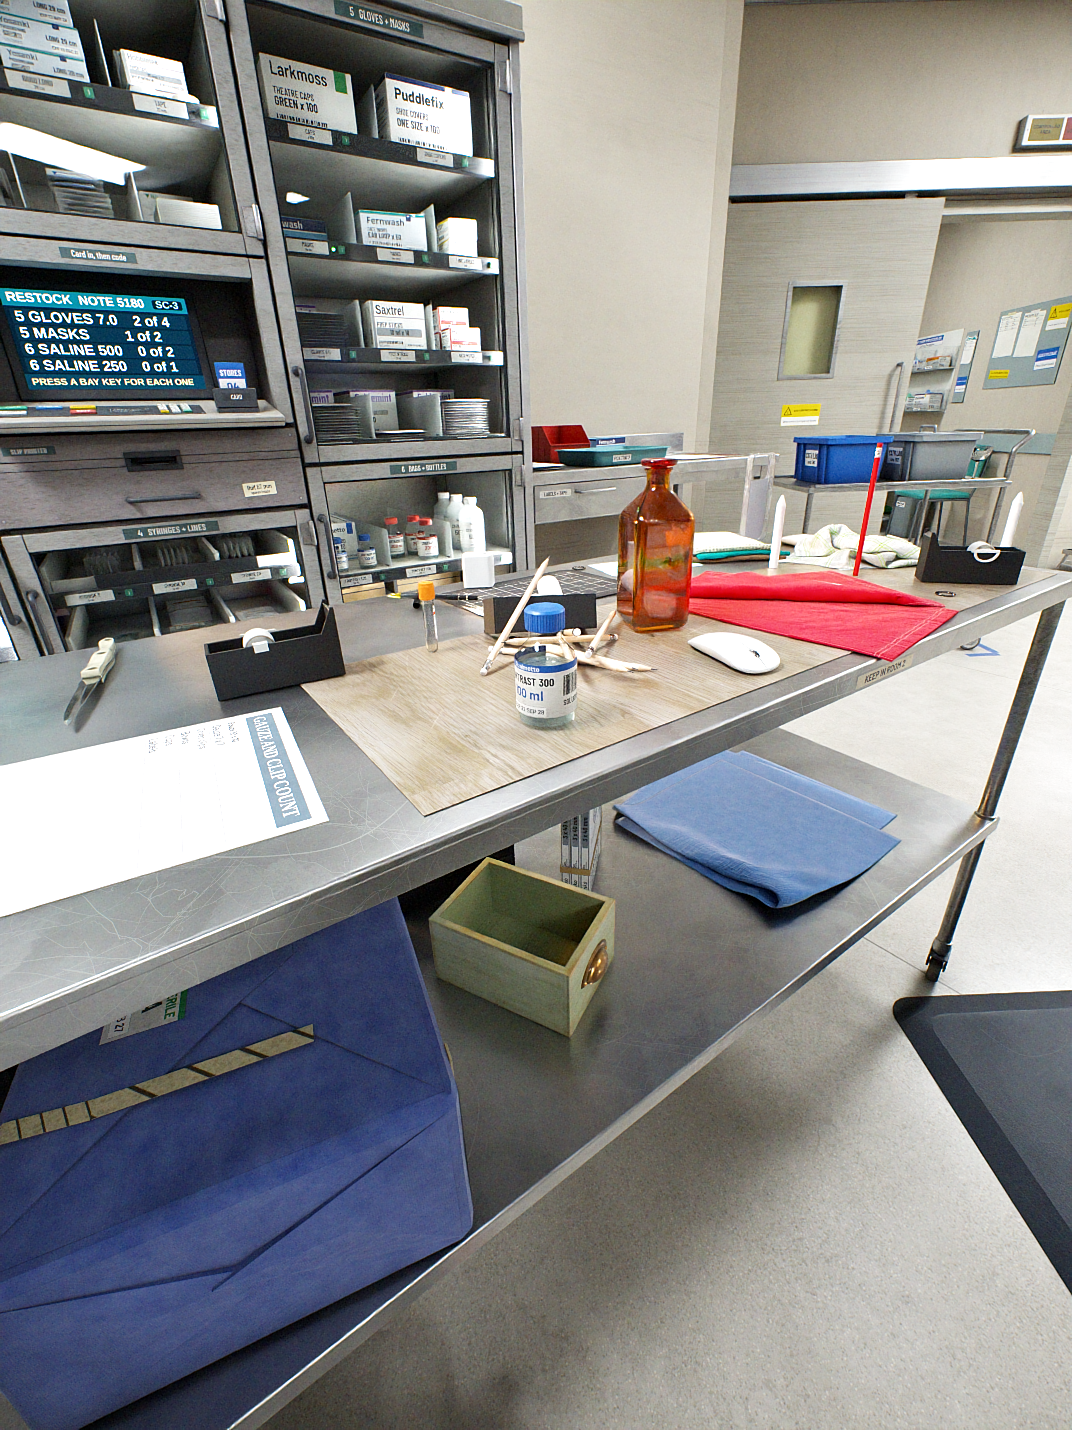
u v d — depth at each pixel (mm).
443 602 899
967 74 3275
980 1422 735
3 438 1256
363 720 539
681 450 3073
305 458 1558
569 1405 758
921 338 5907
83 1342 421
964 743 2234
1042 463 4611
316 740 509
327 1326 510
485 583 958
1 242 1163
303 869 359
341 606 897
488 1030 755
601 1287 861
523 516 1936
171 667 682
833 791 1206
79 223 1209
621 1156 1014
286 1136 458
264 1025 543
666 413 2977
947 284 5534
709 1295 850
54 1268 394
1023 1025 1193
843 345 3710
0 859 374
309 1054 516
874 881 974
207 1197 424
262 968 596
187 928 319
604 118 2363
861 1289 850
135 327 1421
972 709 2486
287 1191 445
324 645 617
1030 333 4660
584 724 518
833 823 1108
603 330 2658
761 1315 829
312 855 371
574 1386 773
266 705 578
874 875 987
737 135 3353
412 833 388
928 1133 1031
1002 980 1303
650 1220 931
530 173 2292
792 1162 998
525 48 2145
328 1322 512
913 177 3351
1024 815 1828
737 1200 952
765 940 871
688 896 956
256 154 1310
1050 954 1361
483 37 1475
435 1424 747
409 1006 558
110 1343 431
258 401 1543
